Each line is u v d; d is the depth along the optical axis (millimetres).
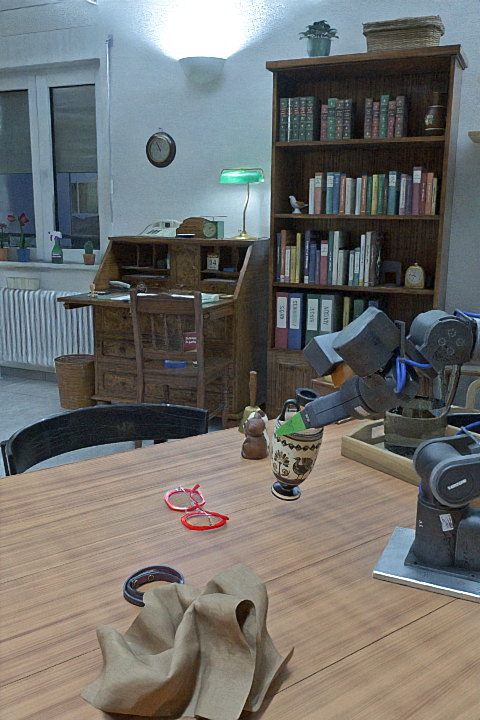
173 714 612
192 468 1214
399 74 3497
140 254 4190
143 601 709
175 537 952
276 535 961
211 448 1320
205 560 889
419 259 3630
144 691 584
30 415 4067
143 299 3179
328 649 708
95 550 913
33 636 725
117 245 4159
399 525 996
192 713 613
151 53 4096
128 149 4285
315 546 930
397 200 3435
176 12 3981
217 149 4035
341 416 853
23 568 864
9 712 614
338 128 3410
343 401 858
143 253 4220
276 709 621
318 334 3653
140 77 4156
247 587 670
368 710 621
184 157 4134
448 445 871
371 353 789
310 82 3694
